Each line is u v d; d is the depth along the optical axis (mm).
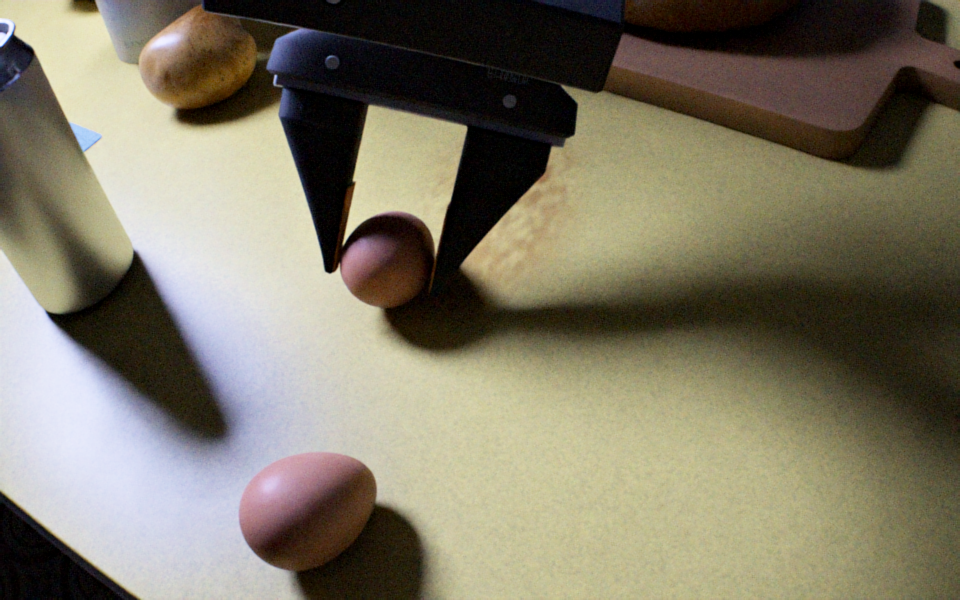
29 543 1153
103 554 307
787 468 306
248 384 363
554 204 424
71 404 364
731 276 378
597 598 280
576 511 305
